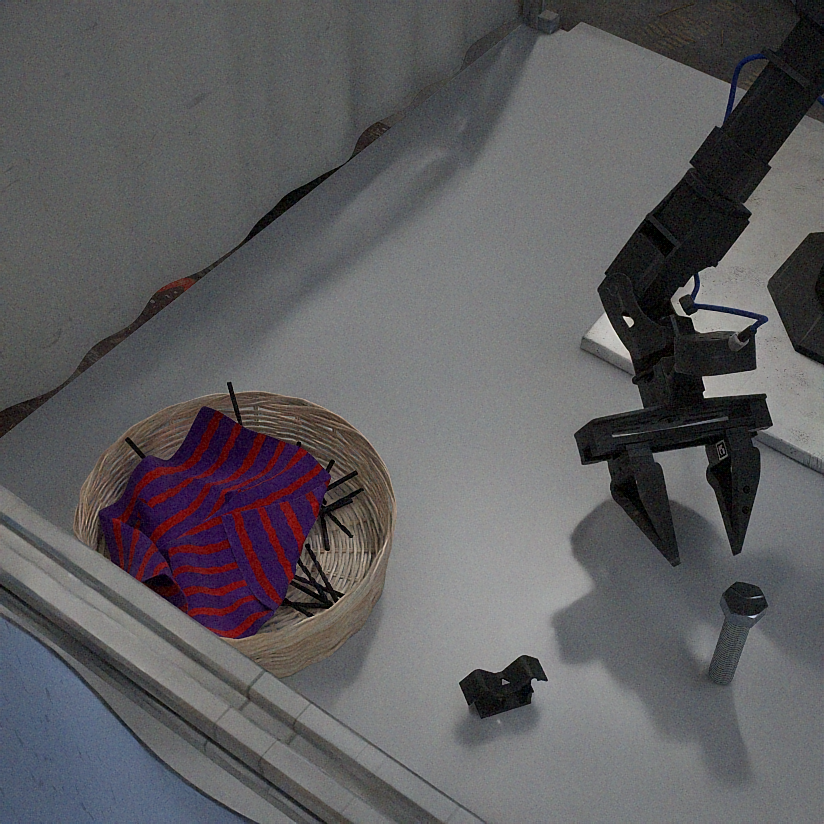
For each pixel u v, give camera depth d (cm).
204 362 131.6
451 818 32.7
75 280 126.0
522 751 106.1
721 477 112.4
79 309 128.3
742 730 107.6
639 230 111.4
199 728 34.7
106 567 37.1
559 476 123.4
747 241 141.4
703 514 121.0
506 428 126.9
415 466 123.9
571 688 109.7
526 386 130.3
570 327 135.4
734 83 108.4
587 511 121.0
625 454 107.7
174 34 120.2
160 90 122.9
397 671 110.4
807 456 123.7
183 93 124.7
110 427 126.2
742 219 111.4
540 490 122.4
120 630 35.8
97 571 37.0
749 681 110.4
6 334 121.8
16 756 43.2
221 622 108.8
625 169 151.0
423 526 119.6
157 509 115.6
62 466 123.2
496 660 111.2
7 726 41.7
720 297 136.1
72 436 125.4
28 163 113.4
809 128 153.6
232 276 139.2
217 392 129.2
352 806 32.8
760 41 290.2
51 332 124.9
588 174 150.4
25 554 37.9
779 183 147.4
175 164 129.1
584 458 109.1
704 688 109.9
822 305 134.3
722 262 139.3
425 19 153.2
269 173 142.4
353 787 33.6
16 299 119.8
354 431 117.5
